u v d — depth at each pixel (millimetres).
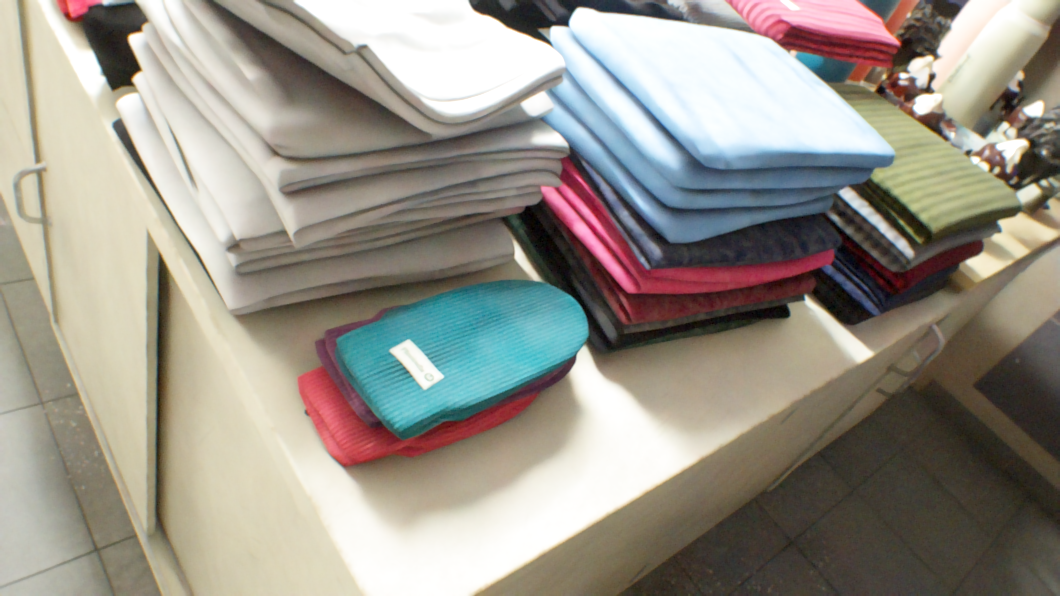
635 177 607
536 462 558
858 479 1815
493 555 489
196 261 581
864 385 1259
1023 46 1226
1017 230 1193
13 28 920
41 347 1296
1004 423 2028
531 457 559
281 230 486
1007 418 2020
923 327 953
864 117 899
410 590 452
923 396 2178
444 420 488
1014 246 1135
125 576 1080
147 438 889
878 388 1388
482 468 536
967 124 1327
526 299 576
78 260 966
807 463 1791
